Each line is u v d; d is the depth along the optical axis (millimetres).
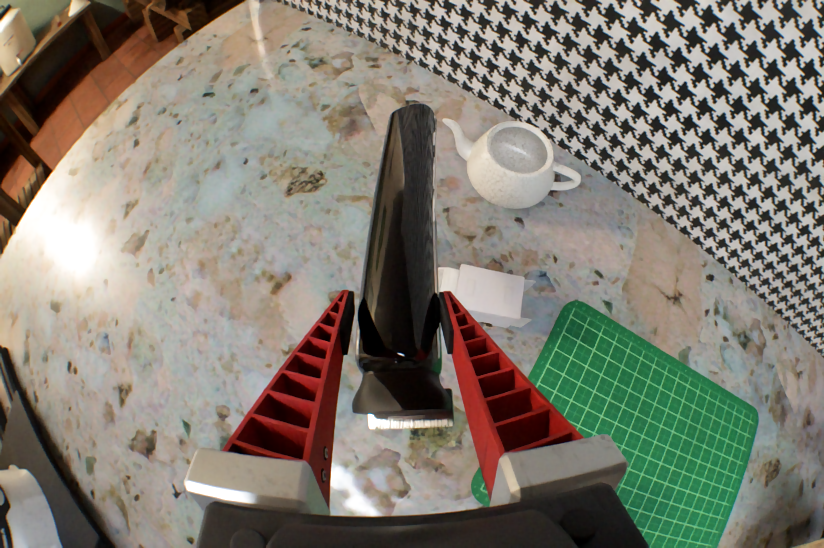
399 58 599
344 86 541
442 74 594
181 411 287
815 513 418
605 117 502
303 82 525
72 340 242
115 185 352
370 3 522
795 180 386
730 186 465
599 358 458
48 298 236
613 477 64
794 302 541
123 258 324
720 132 412
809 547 243
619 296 507
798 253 464
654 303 518
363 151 498
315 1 566
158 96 435
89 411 219
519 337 446
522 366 432
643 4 338
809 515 414
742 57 318
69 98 1013
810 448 481
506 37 474
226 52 514
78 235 297
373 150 503
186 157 413
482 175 465
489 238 492
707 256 590
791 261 485
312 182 458
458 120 566
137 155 384
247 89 491
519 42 471
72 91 1036
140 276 327
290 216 430
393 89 562
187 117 439
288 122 486
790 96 312
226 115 461
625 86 444
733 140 408
